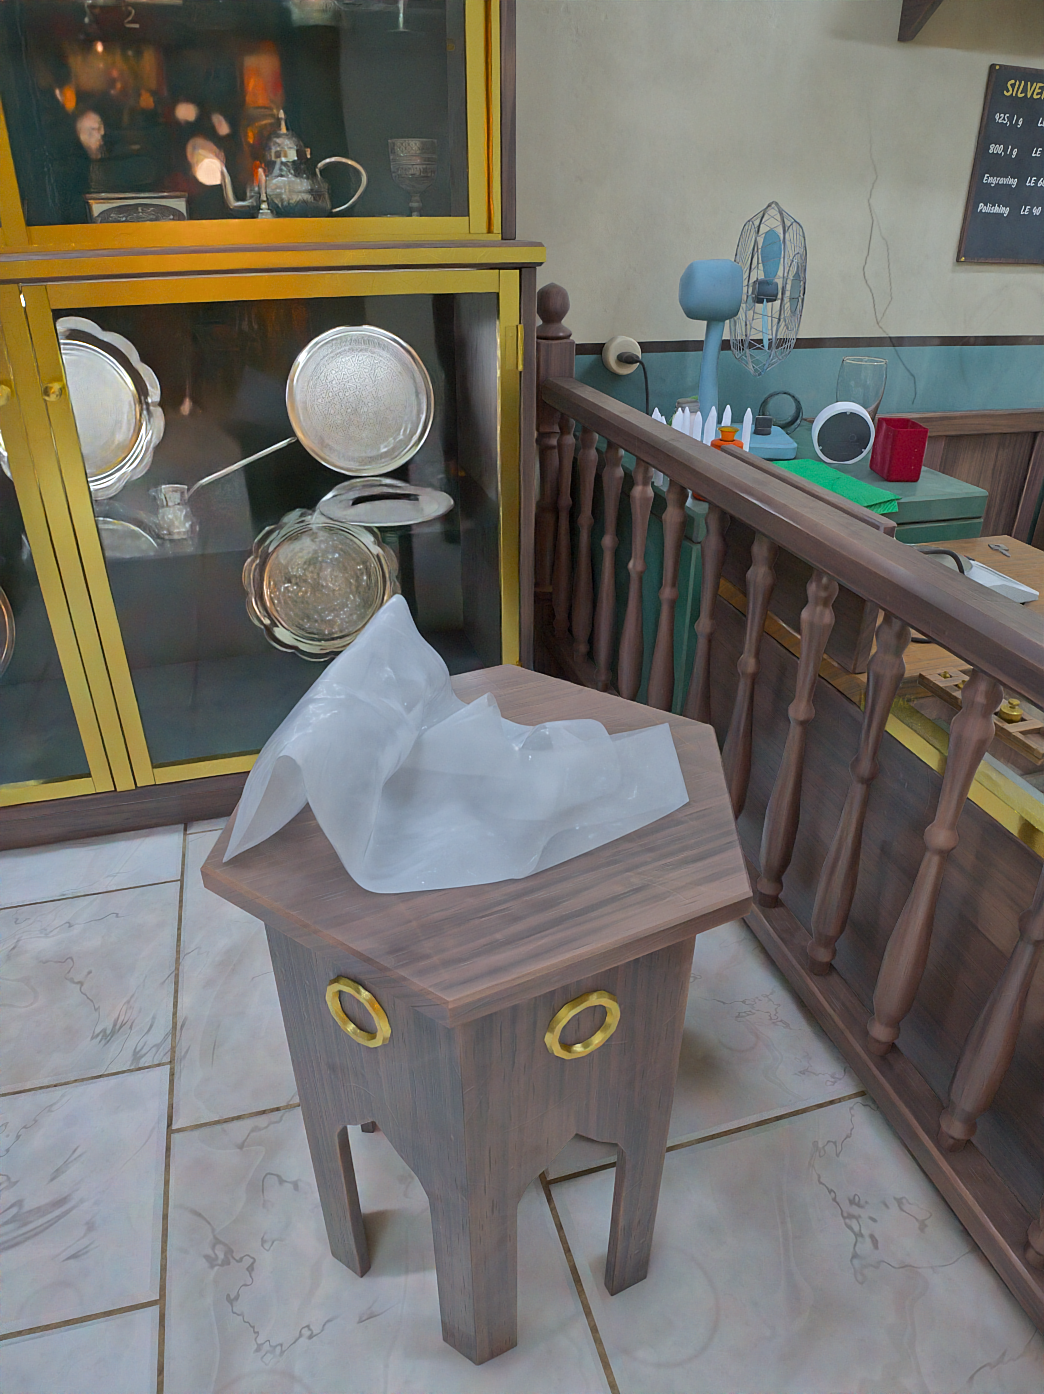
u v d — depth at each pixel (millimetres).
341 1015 617
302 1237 858
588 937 531
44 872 1339
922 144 1669
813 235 1697
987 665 656
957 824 829
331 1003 613
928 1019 906
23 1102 985
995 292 1861
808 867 1099
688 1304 803
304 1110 730
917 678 961
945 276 1812
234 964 1179
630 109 1504
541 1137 636
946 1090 890
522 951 521
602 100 1486
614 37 1444
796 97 1567
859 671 960
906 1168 921
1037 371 1984
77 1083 1014
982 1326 778
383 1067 620
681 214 1611
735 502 987
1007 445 2041
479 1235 660
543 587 1810
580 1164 930
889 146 1654
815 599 897
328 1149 736
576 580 1603
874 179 1676
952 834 763
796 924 1068
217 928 1239
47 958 1183
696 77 1507
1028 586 1194
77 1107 982
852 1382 741
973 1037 740
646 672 1523
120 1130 958
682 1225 870
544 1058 595
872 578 774
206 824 1449
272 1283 818
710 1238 858
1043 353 1966
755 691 1170
